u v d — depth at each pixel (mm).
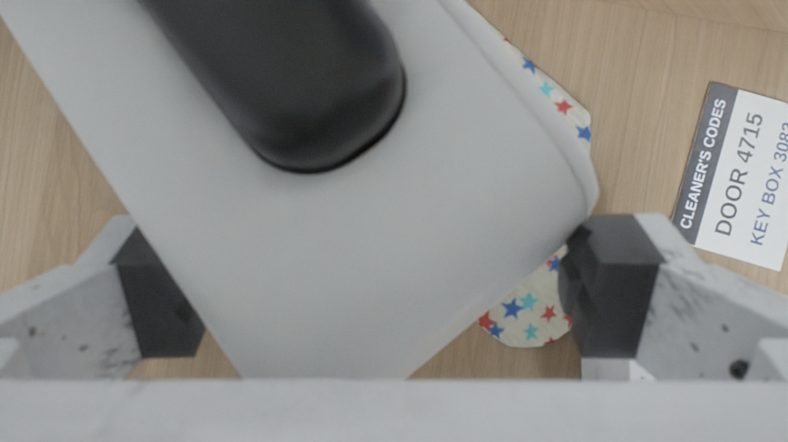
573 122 372
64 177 391
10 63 394
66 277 82
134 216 82
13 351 68
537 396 51
